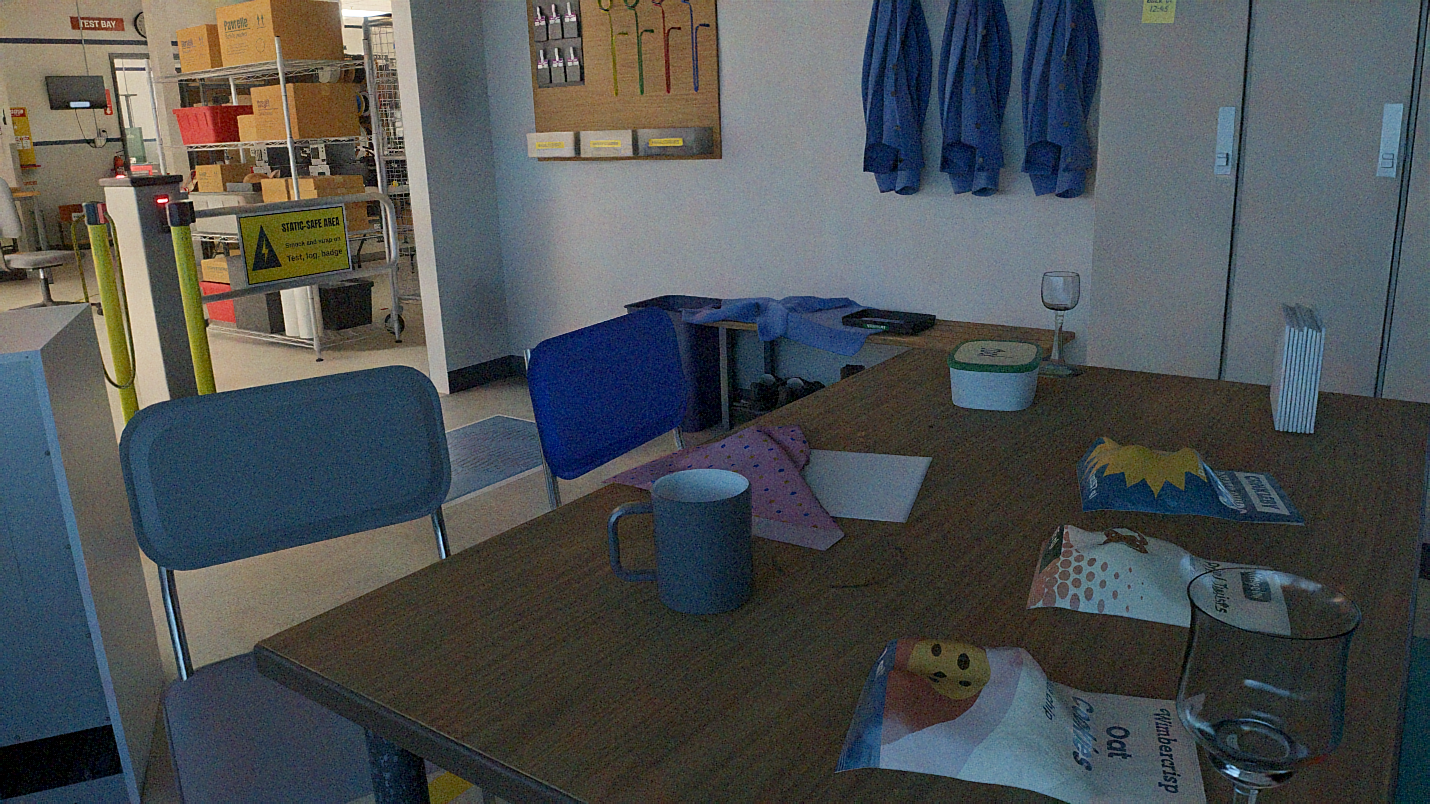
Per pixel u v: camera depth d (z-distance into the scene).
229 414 1.297
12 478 1.564
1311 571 0.845
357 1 14.785
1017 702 0.609
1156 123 2.502
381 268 4.174
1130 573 0.791
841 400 1.415
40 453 1.572
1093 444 1.077
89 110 11.399
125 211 3.310
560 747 0.646
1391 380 2.330
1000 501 1.028
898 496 1.049
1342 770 0.588
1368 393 2.365
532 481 3.345
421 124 4.188
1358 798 0.563
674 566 0.807
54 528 1.604
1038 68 2.907
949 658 0.646
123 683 1.776
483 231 4.531
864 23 3.361
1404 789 0.983
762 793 0.595
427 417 1.434
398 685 0.725
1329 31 2.240
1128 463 1.013
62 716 1.671
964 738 0.603
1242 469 1.090
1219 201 2.460
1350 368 2.375
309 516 1.353
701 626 0.797
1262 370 2.491
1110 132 2.571
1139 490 0.990
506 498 3.200
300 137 5.070
